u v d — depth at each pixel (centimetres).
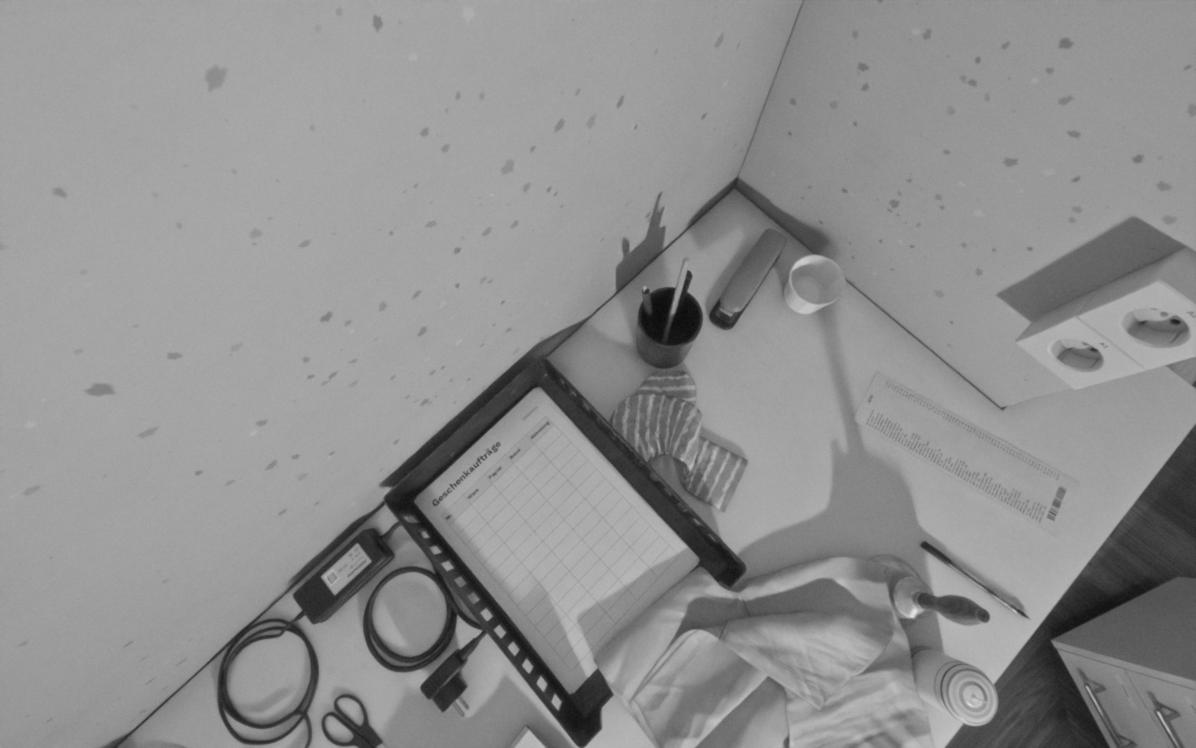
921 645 58.3
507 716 57.8
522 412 66.0
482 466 64.4
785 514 62.5
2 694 36.2
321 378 36.5
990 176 46.2
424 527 61.7
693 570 60.8
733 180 73.1
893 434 64.6
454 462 65.2
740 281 64.5
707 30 40.1
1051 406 64.9
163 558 38.5
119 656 44.3
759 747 54.5
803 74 53.5
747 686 56.0
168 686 57.1
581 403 63.8
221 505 39.0
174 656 52.5
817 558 61.1
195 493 35.6
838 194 61.2
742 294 64.1
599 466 63.9
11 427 22.7
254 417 34.3
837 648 56.7
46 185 17.5
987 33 39.0
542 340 63.8
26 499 26.0
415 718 58.0
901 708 56.3
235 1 17.6
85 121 17.0
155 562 38.1
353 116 23.8
